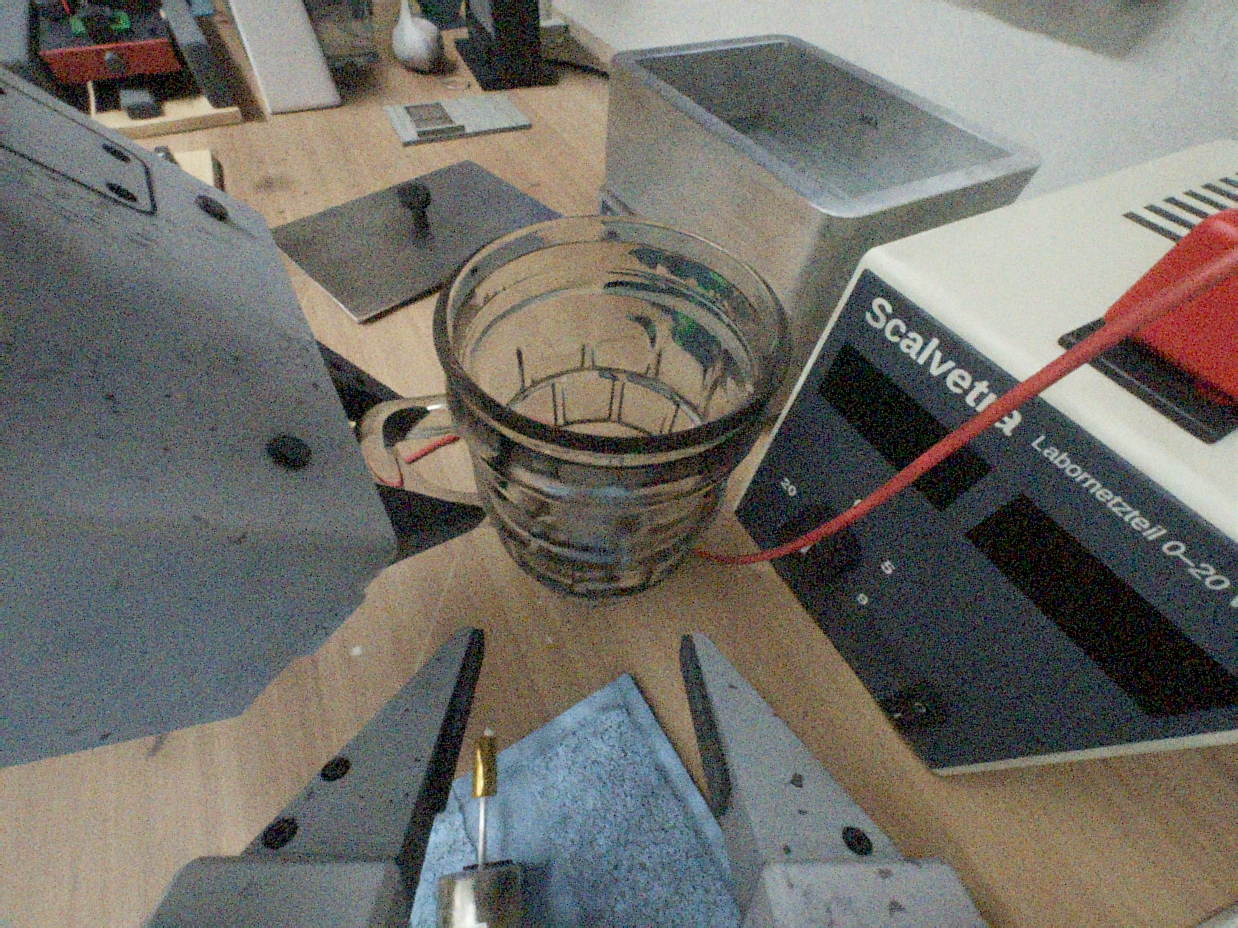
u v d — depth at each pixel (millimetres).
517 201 413
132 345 71
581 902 164
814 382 168
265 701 197
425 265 356
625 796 182
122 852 169
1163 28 264
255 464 72
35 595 53
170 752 186
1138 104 281
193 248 99
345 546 75
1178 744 112
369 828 62
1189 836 188
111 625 62
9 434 51
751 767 74
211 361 80
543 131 510
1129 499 102
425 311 338
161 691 77
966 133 245
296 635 86
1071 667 126
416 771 70
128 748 186
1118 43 280
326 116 503
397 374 303
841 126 300
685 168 251
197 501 61
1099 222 150
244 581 69
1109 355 109
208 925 50
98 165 95
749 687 89
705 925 163
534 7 516
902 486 124
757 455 282
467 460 269
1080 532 113
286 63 473
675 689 208
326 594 82
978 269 132
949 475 135
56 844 169
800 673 215
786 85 322
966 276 130
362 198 403
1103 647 116
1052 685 132
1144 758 203
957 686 160
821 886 57
